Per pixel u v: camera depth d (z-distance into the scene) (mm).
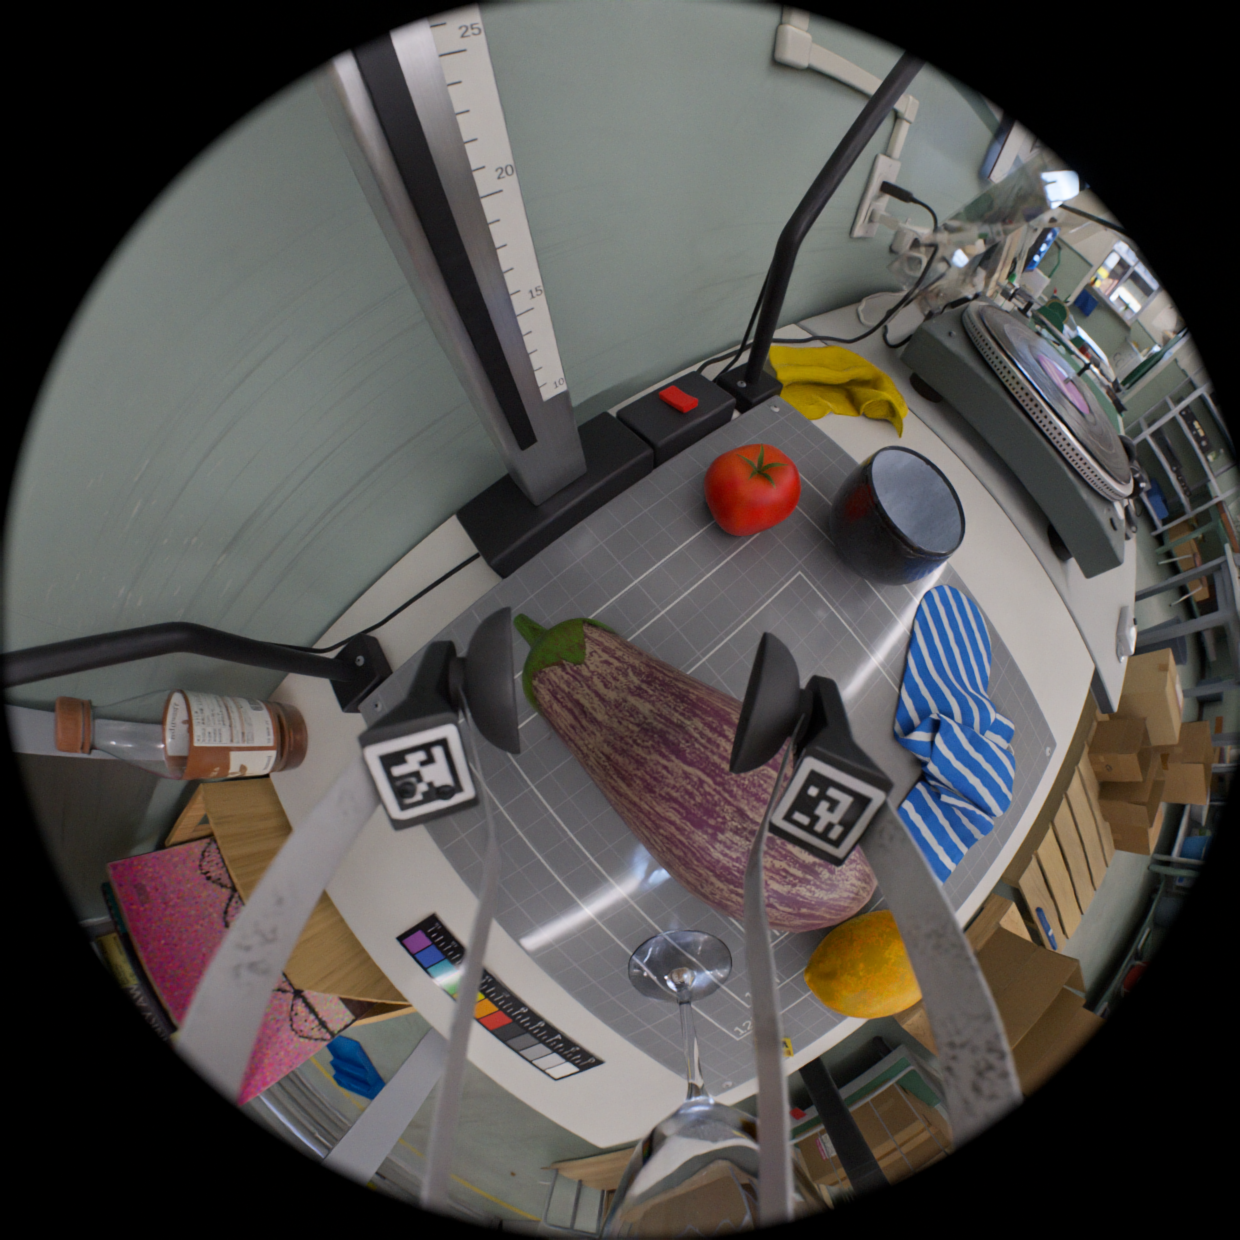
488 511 226
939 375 252
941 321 231
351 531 222
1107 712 196
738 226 187
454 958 181
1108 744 562
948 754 174
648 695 150
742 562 233
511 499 227
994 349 190
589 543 242
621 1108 129
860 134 64
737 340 331
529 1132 456
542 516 222
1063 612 224
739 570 232
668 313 247
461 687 82
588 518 248
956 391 246
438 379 182
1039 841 613
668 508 246
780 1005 147
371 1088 423
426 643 230
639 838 141
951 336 222
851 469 251
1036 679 211
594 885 184
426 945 184
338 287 94
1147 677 476
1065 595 228
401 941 184
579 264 167
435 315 90
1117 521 158
